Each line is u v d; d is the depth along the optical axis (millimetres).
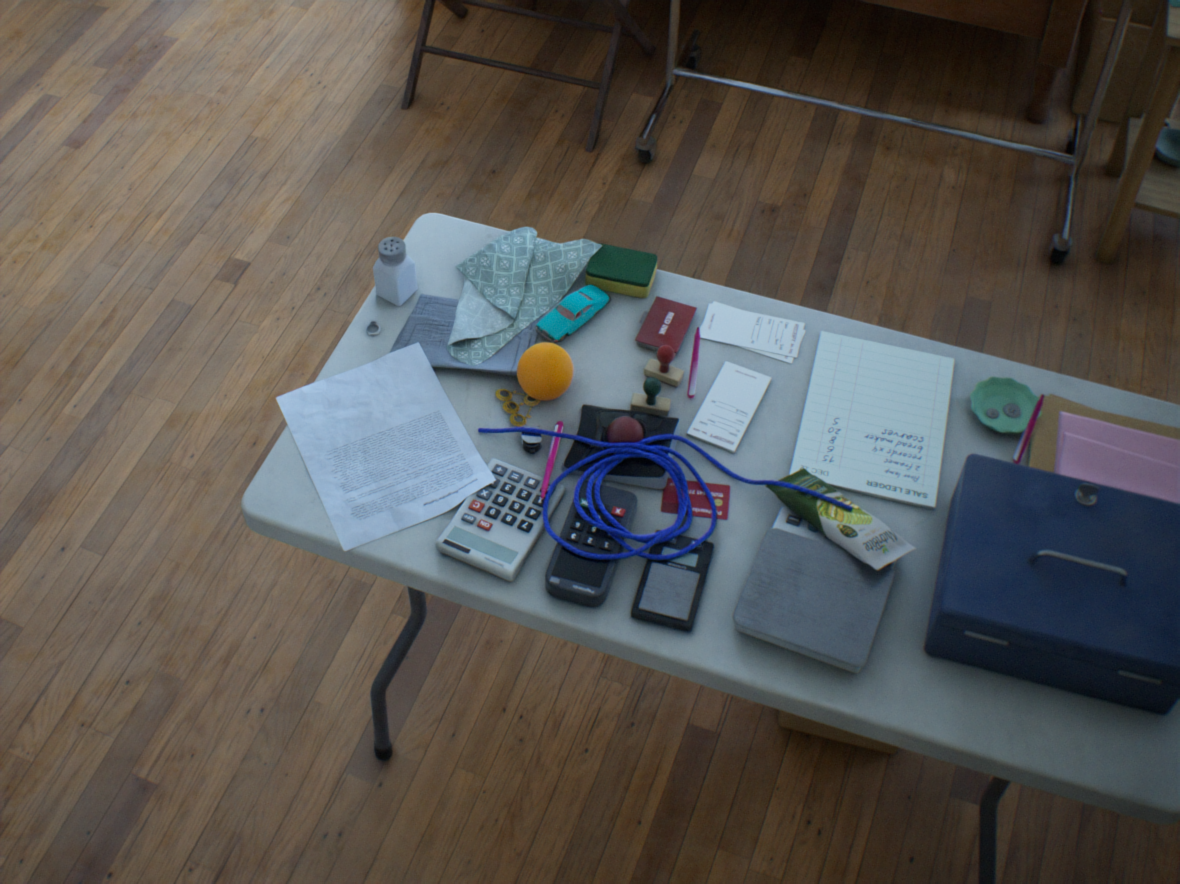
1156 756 1448
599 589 1633
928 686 1540
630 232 3150
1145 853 2061
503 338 1958
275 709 2376
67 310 3093
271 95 3592
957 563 1538
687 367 1904
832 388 1850
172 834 2221
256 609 2521
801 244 3088
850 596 1594
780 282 3011
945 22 3642
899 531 1692
